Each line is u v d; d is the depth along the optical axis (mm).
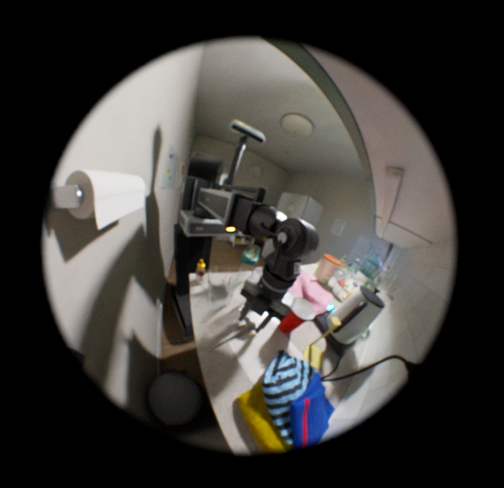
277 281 175
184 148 1149
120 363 134
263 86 450
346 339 218
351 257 1539
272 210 205
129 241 390
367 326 188
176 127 572
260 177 2624
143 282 549
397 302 214
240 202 249
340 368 162
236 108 821
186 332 658
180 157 1114
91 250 148
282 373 132
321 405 66
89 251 140
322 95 364
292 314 249
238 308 331
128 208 223
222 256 2293
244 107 790
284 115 788
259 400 95
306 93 409
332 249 1885
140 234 514
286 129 974
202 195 514
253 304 195
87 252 132
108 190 121
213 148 1842
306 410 61
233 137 1615
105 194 115
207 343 203
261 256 2820
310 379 133
